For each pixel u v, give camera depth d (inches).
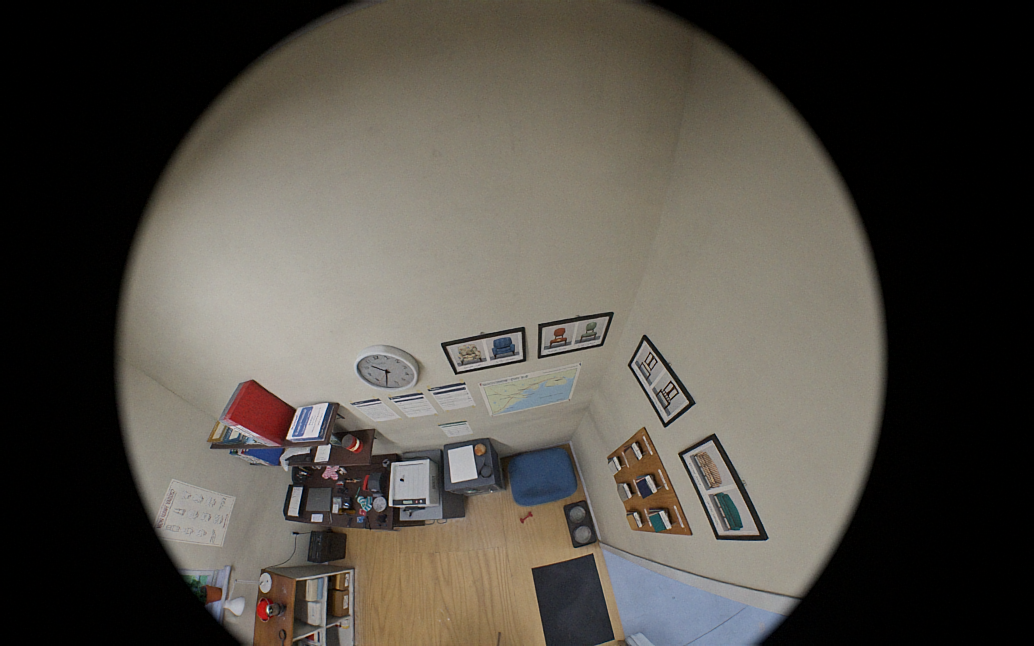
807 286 8.17
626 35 7.29
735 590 12.04
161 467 20.19
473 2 5.68
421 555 67.46
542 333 35.63
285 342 27.33
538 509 77.02
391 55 7.95
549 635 44.22
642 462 36.40
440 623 49.29
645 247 25.46
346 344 30.58
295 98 8.00
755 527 12.29
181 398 30.02
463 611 52.52
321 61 6.62
